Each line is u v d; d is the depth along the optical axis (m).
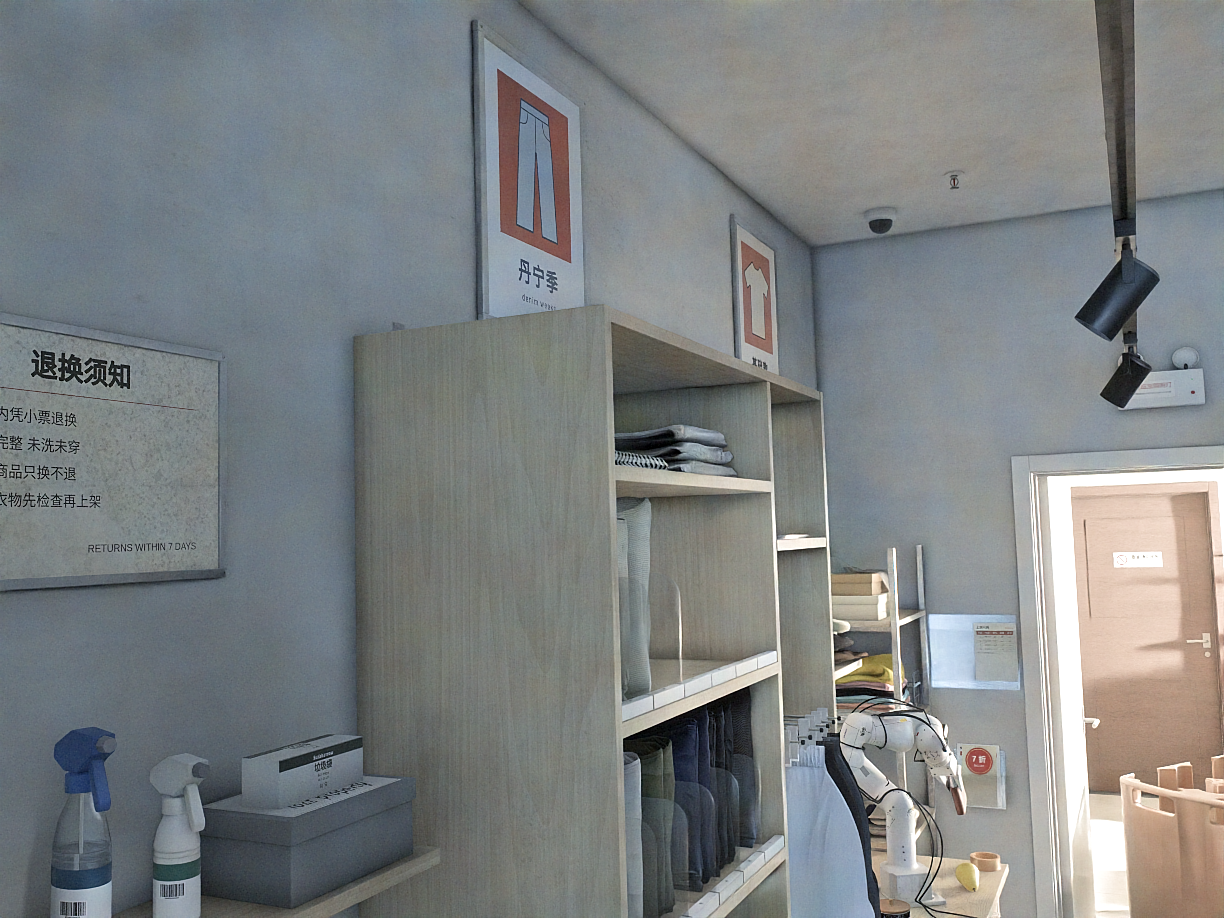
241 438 1.523
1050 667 4.030
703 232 3.263
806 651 2.602
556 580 1.570
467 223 2.084
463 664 1.629
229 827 1.332
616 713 1.520
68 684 1.256
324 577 1.660
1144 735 7.478
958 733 4.034
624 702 1.586
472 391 1.651
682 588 2.310
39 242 1.256
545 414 1.594
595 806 1.523
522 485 1.604
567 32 2.459
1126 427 3.853
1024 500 3.971
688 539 2.310
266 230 1.592
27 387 1.227
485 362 1.644
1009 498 4.006
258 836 1.312
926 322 4.173
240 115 1.558
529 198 2.295
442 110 2.029
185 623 1.415
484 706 1.610
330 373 1.701
